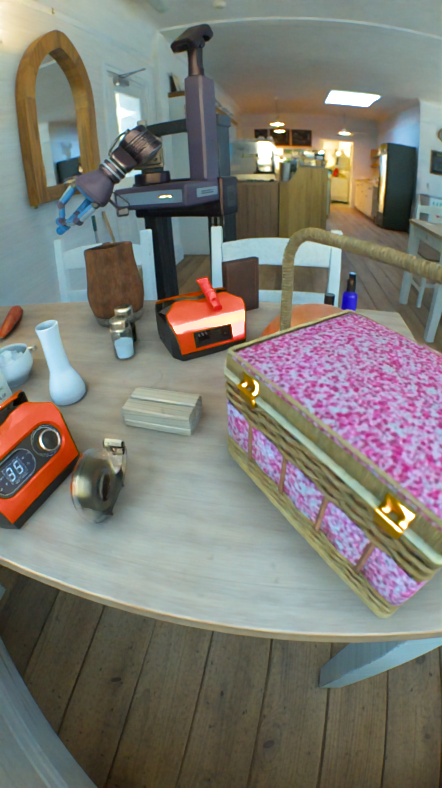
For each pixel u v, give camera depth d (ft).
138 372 1.890
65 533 1.069
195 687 2.268
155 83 8.391
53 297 6.119
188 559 0.999
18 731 1.388
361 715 1.890
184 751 1.767
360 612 0.806
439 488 0.603
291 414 0.886
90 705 2.048
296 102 19.719
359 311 2.455
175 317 1.869
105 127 6.578
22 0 2.599
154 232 4.907
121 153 1.861
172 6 5.631
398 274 11.126
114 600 0.880
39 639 2.532
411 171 16.752
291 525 1.083
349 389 0.882
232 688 2.252
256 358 1.042
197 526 1.100
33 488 1.120
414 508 0.595
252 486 1.230
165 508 1.164
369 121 23.140
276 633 0.796
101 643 2.586
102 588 0.908
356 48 8.280
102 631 2.693
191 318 1.895
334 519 0.852
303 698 2.117
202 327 1.918
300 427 0.868
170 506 1.171
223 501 1.182
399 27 5.731
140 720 1.980
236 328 2.001
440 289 6.167
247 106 21.833
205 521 1.116
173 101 9.815
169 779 1.520
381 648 1.185
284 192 11.628
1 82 3.276
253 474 1.241
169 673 2.376
